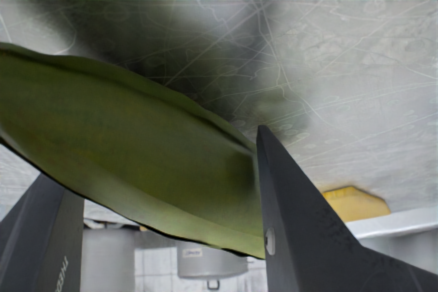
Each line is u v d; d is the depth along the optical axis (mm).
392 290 69
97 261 1627
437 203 416
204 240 109
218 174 93
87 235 1662
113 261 1651
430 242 1086
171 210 86
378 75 101
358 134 149
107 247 1653
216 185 93
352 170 209
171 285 1953
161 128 78
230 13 72
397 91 111
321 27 78
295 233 79
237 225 106
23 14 65
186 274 1387
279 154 99
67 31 72
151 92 81
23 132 60
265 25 77
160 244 2009
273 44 84
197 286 1881
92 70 70
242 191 103
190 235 100
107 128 68
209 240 109
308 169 198
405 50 88
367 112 127
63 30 72
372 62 94
